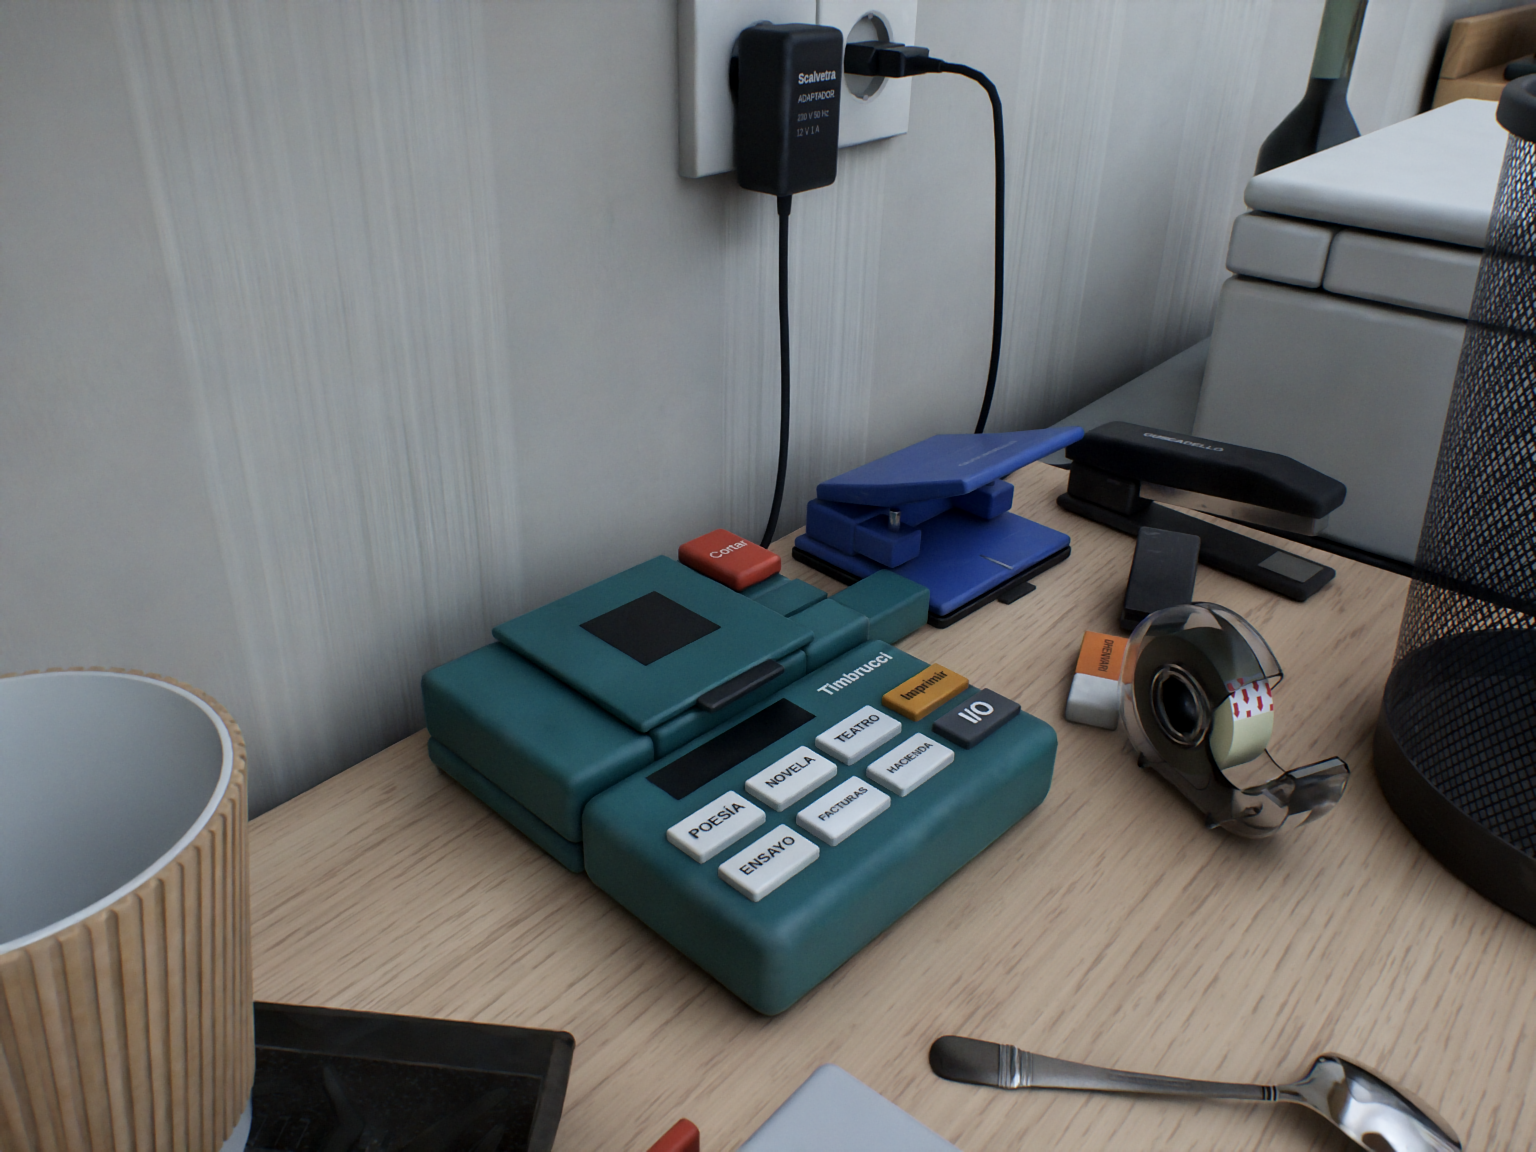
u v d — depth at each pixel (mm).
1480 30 1415
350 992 400
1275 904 445
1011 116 758
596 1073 375
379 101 434
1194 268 1066
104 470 401
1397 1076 381
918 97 678
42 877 319
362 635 504
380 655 514
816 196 637
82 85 360
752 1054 382
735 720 467
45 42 350
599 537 594
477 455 520
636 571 540
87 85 361
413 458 495
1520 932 436
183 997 264
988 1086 374
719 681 468
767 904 383
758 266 620
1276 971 417
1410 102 1404
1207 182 1027
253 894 437
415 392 485
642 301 565
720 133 553
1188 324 1097
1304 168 703
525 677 478
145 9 367
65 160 363
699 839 402
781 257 586
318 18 408
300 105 412
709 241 587
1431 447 668
